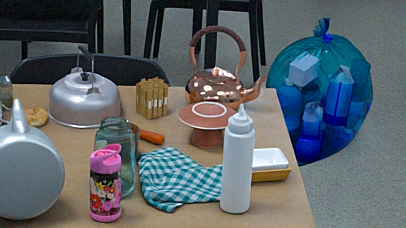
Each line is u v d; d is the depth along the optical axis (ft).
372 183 14.195
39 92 10.407
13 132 8.150
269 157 9.254
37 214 8.262
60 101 9.773
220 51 17.837
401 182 14.254
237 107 10.105
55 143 9.512
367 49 18.224
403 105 16.350
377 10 19.901
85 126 9.787
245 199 8.578
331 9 19.822
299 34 18.665
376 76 17.254
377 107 16.244
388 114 16.049
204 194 8.775
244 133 8.341
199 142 9.577
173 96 10.471
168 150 9.481
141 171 8.997
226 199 8.574
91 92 9.764
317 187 14.036
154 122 9.964
